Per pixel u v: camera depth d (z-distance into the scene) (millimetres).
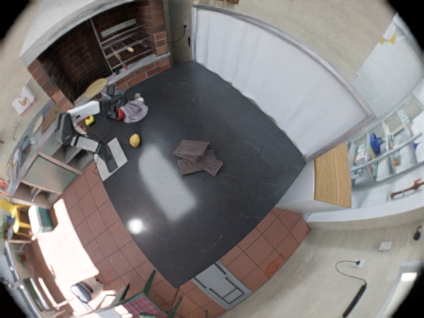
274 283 1058
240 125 865
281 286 939
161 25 744
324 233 1140
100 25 600
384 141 865
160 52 995
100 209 1334
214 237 622
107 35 759
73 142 392
